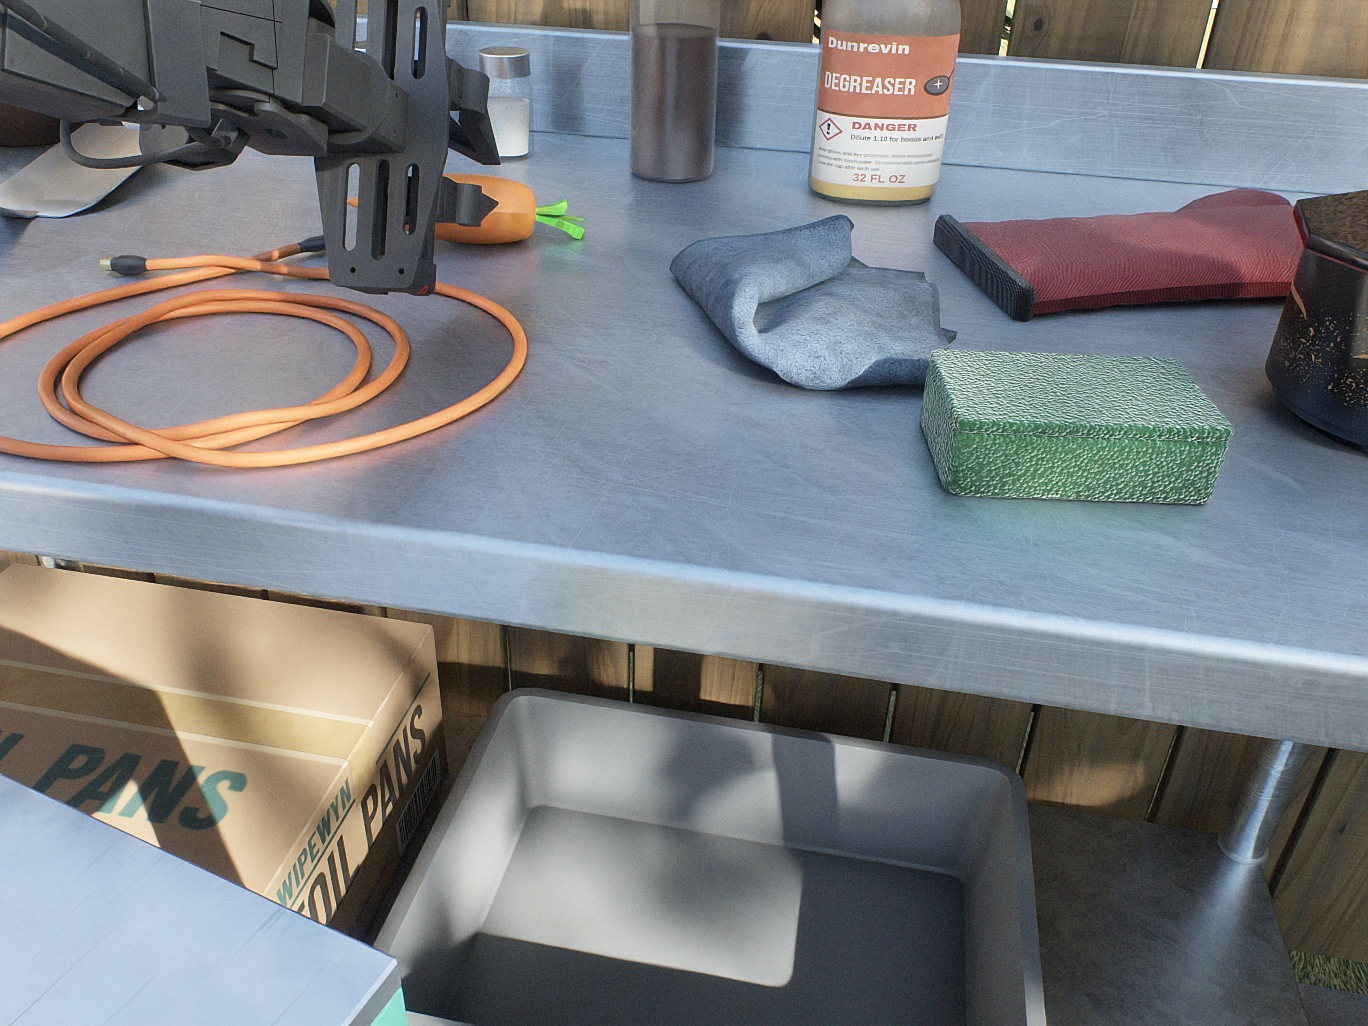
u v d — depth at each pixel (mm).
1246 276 644
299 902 893
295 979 408
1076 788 1241
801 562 421
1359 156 838
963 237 692
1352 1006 1290
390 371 536
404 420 508
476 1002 982
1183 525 451
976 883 1074
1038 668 405
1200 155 859
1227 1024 988
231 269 650
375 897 1052
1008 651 404
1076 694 408
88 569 1366
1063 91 855
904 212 789
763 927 1055
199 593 1142
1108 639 394
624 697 1303
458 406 507
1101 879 1119
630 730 1123
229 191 787
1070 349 596
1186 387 476
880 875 1110
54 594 1134
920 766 1075
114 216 735
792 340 537
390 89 481
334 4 961
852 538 436
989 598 405
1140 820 1247
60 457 465
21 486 458
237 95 407
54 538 468
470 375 549
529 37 911
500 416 514
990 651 406
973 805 1081
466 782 1029
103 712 991
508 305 625
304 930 426
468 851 1024
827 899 1084
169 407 512
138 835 877
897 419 522
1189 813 1228
